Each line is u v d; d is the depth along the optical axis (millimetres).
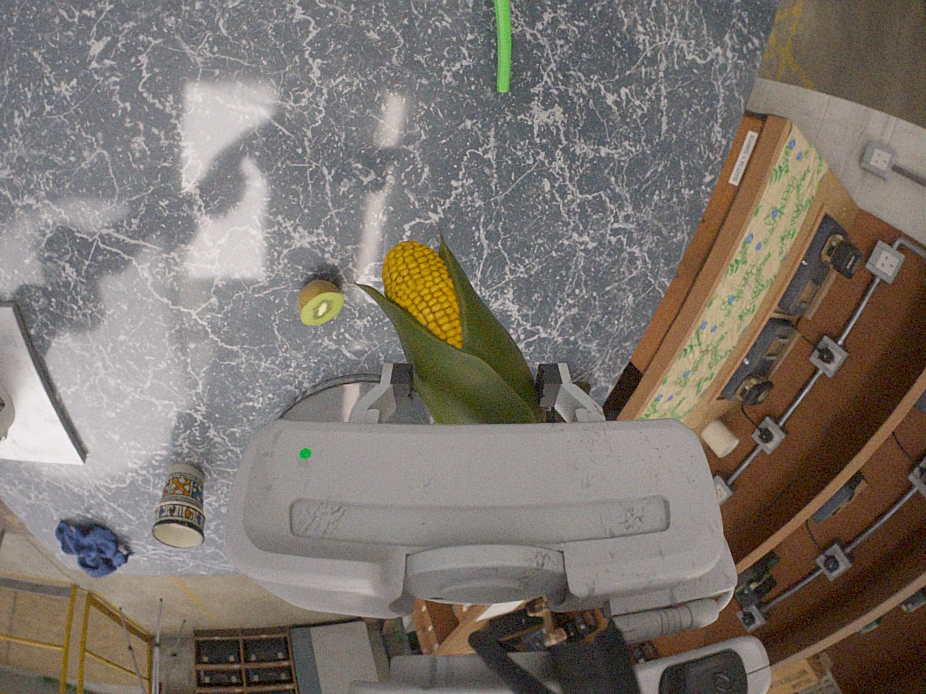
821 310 817
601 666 50
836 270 630
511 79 355
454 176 407
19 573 1632
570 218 488
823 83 1386
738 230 570
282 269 405
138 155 271
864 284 691
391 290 203
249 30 247
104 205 281
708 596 114
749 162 546
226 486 581
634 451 148
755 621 854
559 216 481
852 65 1338
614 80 382
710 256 630
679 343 705
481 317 198
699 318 672
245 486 128
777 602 818
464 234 456
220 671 2702
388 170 379
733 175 582
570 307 588
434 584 119
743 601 768
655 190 501
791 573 819
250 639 3103
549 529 127
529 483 139
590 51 353
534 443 152
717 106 438
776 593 848
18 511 434
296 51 275
